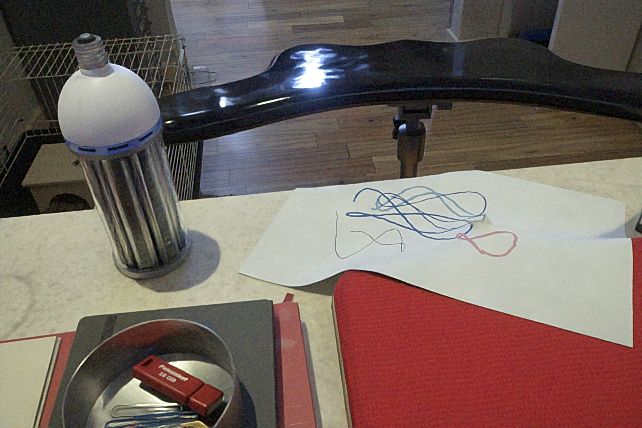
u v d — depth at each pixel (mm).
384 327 373
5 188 1514
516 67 678
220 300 437
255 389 330
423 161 1853
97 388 323
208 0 3101
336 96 650
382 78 662
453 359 352
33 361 365
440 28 2704
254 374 338
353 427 325
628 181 538
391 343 363
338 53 741
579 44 1926
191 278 456
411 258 424
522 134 1962
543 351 355
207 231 500
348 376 349
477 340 363
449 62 699
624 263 409
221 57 2523
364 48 755
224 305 380
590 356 351
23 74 1942
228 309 377
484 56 714
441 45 756
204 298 439
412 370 347
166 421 314
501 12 2322
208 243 488
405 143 749
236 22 2839
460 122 2035
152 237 487
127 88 370
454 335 367
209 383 332
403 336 367
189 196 1416
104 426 304
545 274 404
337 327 383
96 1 1823
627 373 341
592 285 395
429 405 328
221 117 600
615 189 529
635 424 315
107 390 330
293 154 1908
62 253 484
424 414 324
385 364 351
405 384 340
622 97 604
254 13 2928
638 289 392
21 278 462
